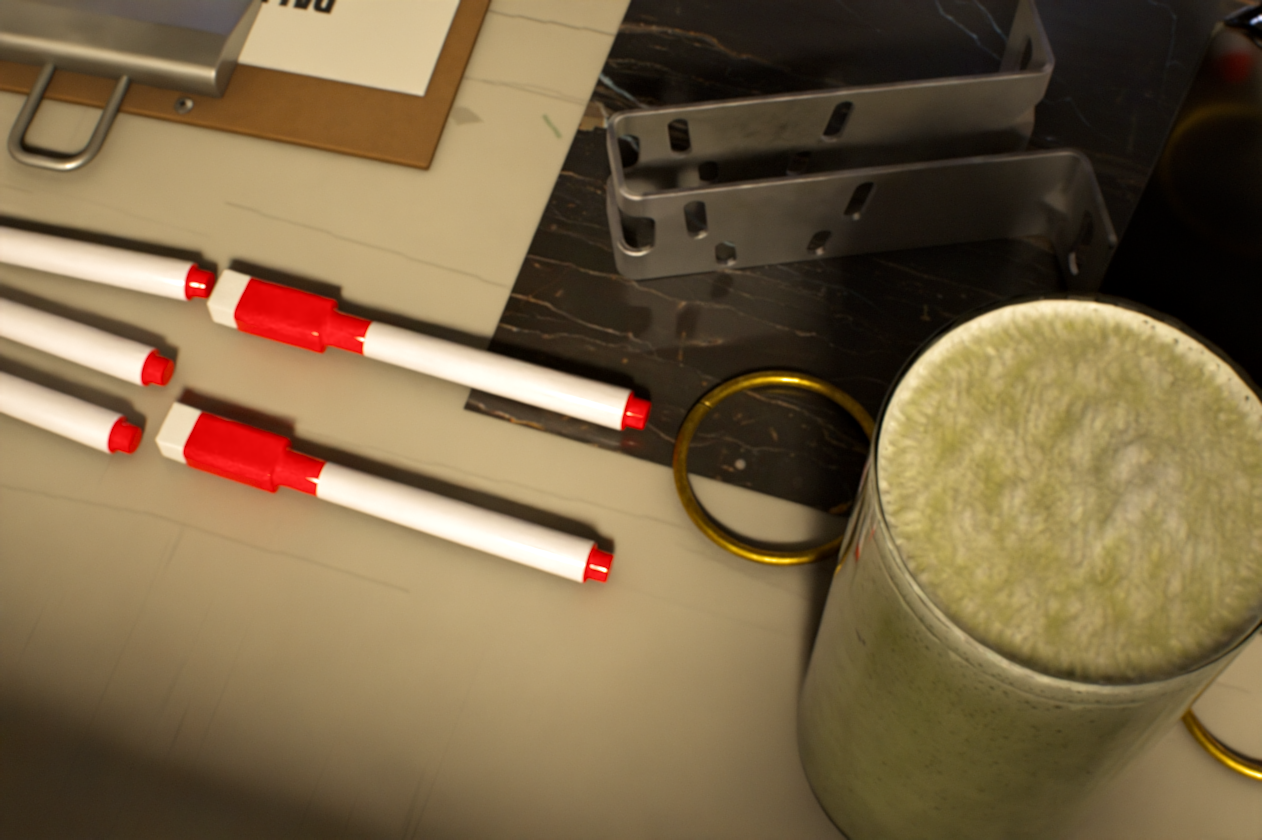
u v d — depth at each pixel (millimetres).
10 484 471
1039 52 499
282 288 489
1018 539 310
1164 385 325
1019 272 506
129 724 440
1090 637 301
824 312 499
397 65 535
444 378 483
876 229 498
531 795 433
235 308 486
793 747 440
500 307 500
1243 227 393
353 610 456
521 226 513
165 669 447
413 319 498
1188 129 393
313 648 451
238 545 464
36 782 432
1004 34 549
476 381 479
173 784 433
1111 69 543
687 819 431
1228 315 415
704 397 482
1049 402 323
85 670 447
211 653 449
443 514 458
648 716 443
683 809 432
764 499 472
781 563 459
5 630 451
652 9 552
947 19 552
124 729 439
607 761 437
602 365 490
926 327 497
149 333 495
